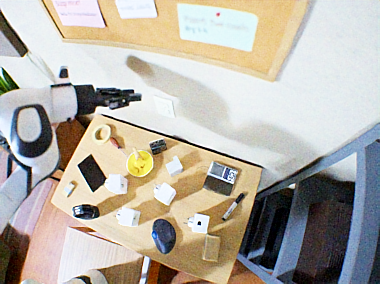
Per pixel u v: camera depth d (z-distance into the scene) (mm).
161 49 397
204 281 1281
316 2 200
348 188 681
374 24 172
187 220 727
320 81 325
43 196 1575
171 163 807
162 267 1336
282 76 361
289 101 416
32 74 817
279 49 291
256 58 336
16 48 535
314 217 563
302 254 539
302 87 362
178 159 770
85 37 434
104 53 497
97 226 722
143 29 363
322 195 648
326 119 409
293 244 586
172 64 456
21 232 1418
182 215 736
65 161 1015
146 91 616
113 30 388
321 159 577
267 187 1077
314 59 290
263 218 977
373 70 237
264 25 267
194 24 312
